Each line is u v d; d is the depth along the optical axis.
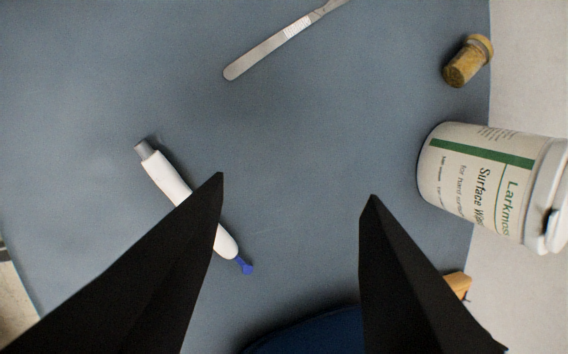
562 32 0.281
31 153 0.163
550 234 0.184
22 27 0.140
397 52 0.275
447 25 0.299
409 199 0.335
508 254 0.421
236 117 0.224
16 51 0.142
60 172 0.176
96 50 0.168
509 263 0.420
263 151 0.240
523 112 0.367
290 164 0.254
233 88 0.217
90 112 0.177
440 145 0.299
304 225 0.277
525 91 0.356
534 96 0.345
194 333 0.254
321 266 0.300
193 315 0.249
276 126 0.240
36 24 0.144
